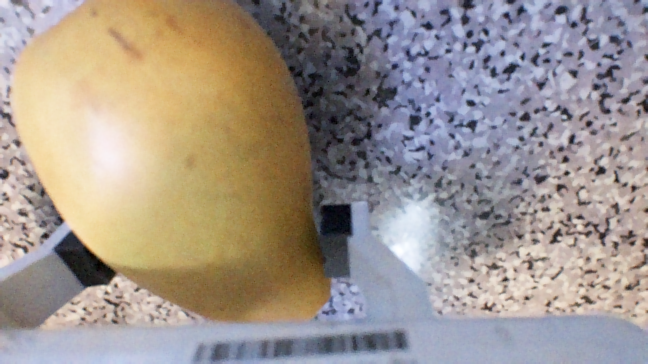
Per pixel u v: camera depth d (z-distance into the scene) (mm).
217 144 69
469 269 145
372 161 127
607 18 104
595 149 121
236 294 89
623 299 146
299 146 88
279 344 58
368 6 107
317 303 105
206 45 66
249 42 73
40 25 115
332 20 109
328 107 120
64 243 100
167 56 63
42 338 64
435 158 126
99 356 59
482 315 154
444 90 116
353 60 113
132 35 62
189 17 65
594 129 118
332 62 114
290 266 95
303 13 109
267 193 80
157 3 64
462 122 120
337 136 124
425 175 129
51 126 65
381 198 133
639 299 146
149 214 70
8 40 117
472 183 129
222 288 87
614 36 106
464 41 109
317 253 105
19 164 137
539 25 106
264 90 74
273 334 60
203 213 73
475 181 128
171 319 167
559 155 122
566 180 126
